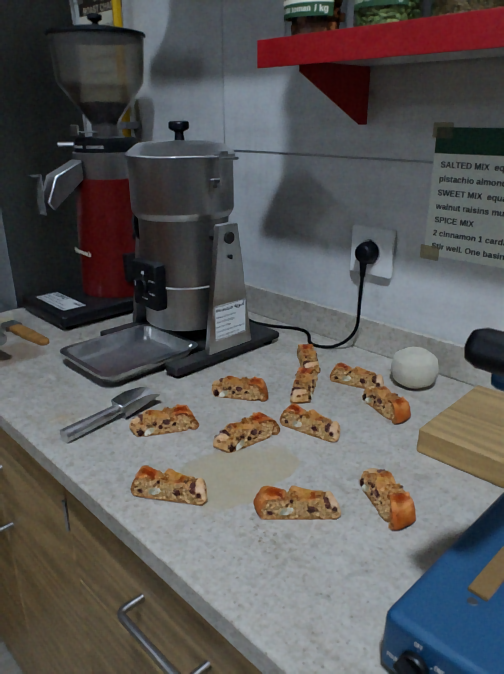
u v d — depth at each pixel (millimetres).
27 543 963
